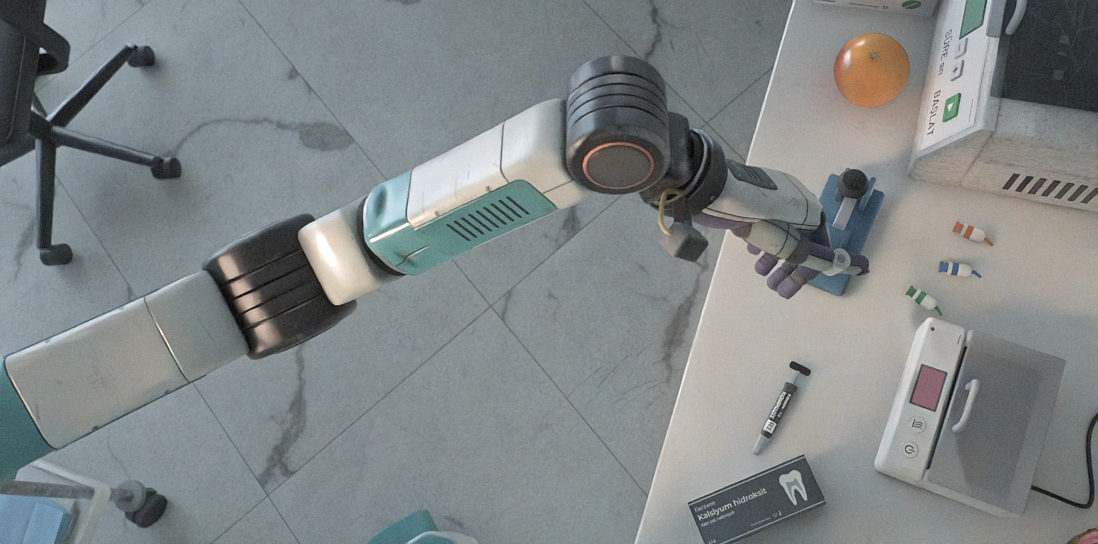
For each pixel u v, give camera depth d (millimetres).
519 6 2126
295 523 1881
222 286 724
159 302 682
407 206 681
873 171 967
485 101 2073
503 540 1803
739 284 958
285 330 711
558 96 2047
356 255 704
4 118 1709
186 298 692
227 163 2139
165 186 2150
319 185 2084
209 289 707
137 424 1998
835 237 934
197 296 698
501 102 2066
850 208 926
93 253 2133
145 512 1869
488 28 2123
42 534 1694
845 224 923
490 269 1961
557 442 1838
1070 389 878
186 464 1954
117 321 669
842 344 924
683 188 647
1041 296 905
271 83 2180
